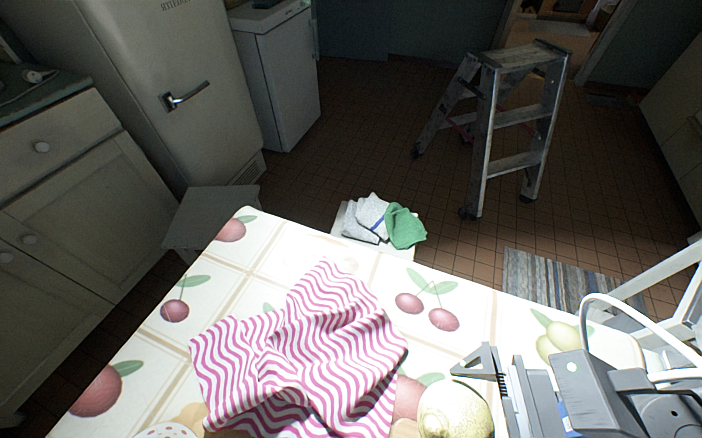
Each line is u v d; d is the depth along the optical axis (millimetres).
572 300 1296
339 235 1028
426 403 281
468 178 1846
